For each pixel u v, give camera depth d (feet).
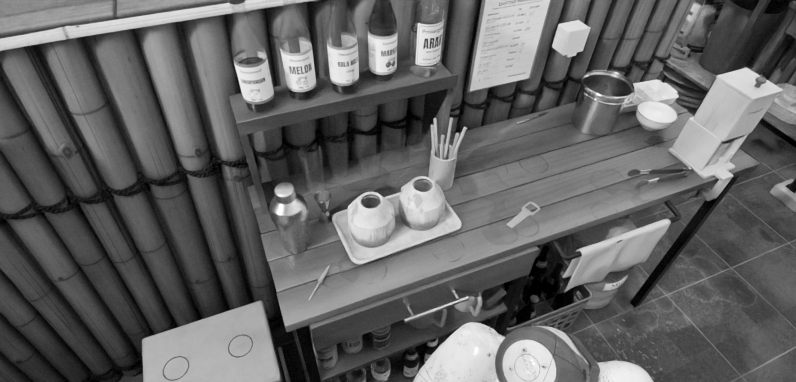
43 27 3.062
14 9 3.215
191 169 4.086
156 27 3.184
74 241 4.120
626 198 4.286
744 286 6.922
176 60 3.409
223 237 4.796
